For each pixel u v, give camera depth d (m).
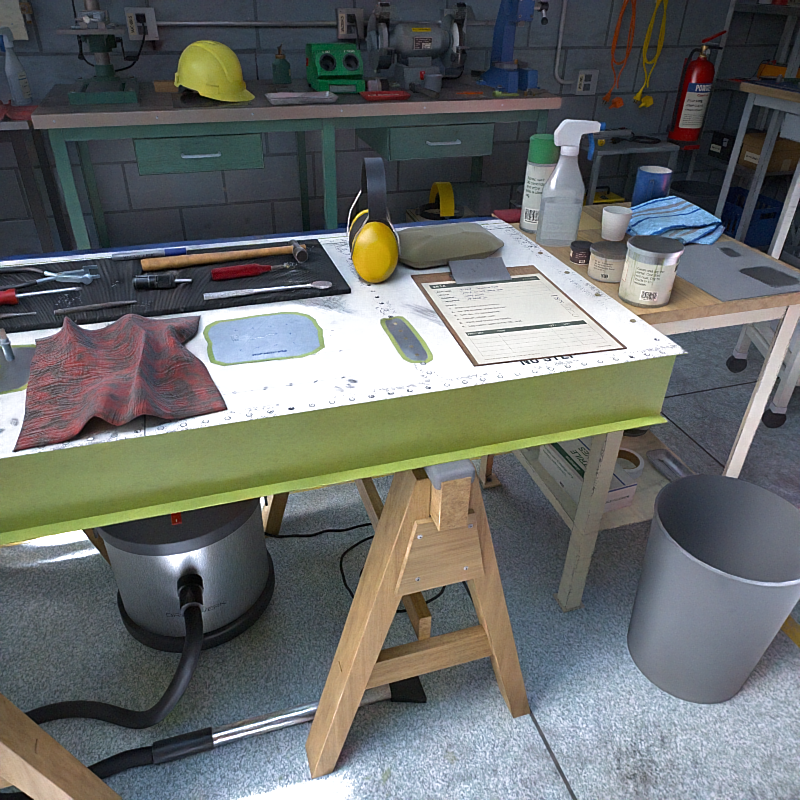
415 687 1.390
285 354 0.906
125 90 2.178
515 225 1.511
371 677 1.173
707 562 1.506
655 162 3.482
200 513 1.269
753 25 3.240
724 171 3.643
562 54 3.037
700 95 3.168
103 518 0.800
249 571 1.425
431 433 0.895
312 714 1.329
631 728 1.346
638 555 1.747
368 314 1.016
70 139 2.086
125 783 1.239
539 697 1.400
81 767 1.125
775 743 1.325
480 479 1.992
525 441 0.947
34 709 1.328
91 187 2.704
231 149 2.250
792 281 1.251
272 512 1.736
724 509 1.432
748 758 1.298
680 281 1.250
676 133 3.287
